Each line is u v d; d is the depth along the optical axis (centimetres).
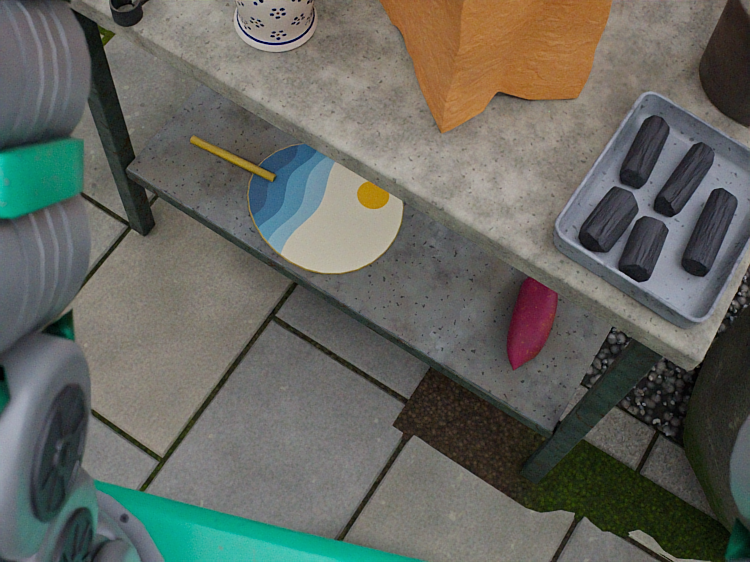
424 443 153.1
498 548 146.9
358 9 102.7
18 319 36.6
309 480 149.3
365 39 101.1
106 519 54.8
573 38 89.8
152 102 176.2
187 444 150.3
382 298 137.7
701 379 147.2
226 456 150.0
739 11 90.2
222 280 162.3
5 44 32.9
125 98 176.2
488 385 133.3
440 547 146.4
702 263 89.3
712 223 91.1
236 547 60.7
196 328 158.4
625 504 150.8
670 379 161.1
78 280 42.7
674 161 97.1
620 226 90.9
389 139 96.1
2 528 36.0
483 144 96.6
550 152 96.8
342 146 95.4
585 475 152.4
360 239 140.9
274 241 139.6
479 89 93.2
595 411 116.6
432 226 143.1
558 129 98.1
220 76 98.0
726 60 95.2
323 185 144.1
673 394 160.0
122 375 154.1
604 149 93.3
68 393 39.4
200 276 162.3
